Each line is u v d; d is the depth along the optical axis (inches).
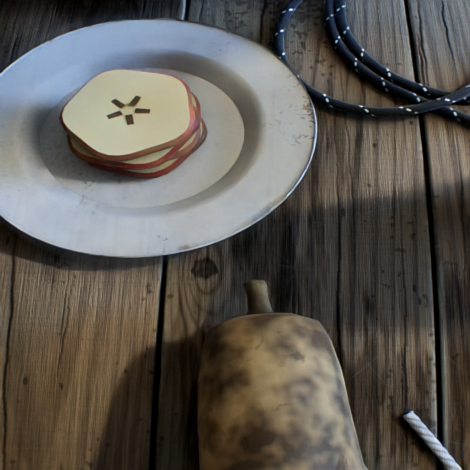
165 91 13.88
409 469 12.37
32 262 13.95
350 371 13.08
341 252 13.94
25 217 13.59
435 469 12.36
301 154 13.96
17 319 13.53
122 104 13.78
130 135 13.52
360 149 14.77
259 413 10.20
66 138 14.75
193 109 14.03
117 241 13.39
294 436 9.94
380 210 14.25
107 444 12.62
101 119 13.67
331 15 15.81
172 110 13.71
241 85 14.77
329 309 13.52
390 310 13.49
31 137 14.60
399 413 12.76
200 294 13.68
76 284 13.77
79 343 13.34
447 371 13.00
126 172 14.18
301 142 14.07
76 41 15.14
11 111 14.56
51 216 13.63
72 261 13.95
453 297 13.53
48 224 13.54
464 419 12.65
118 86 13.95
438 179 14.45
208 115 14.88
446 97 14.56
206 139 14.67
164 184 14.31
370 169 14.59
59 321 13.50
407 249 13.94
